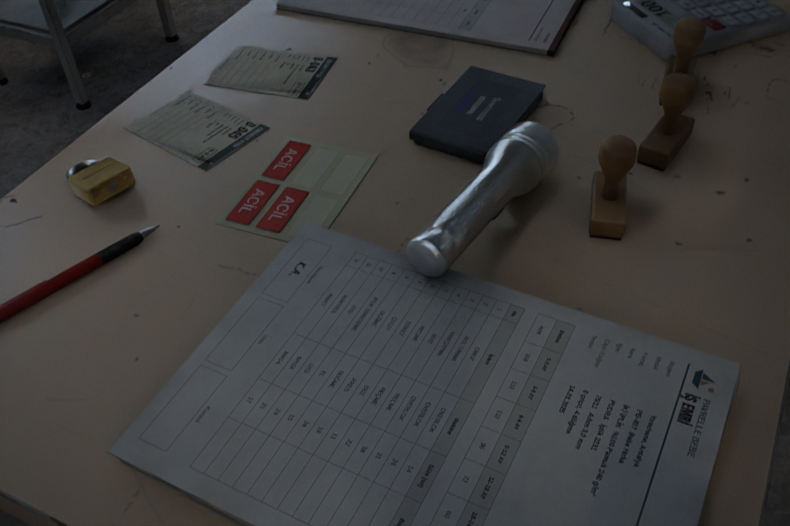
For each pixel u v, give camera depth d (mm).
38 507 446
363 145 673
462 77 714
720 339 509
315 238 564
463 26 796
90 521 438
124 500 446
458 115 672
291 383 475
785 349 501
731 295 535
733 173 625
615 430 442
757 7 780
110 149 685
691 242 572
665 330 516
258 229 602
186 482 431
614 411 451
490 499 416
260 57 781
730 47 758
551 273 557
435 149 661
